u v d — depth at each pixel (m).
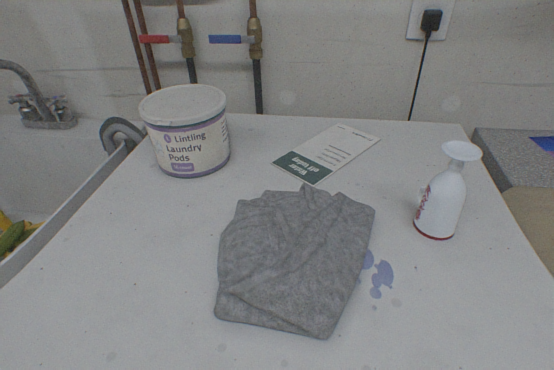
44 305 0.397
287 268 0.355
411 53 0.750
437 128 0.706
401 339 0.352
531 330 0.358
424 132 0.694
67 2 0.808
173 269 0.434
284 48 0.790
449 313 0.373
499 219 0.487
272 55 0.804
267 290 0.336
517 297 0.387
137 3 0.745
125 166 0.628
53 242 0.478
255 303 0.342
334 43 0.764
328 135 0.692
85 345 0.356
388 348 0.345
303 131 0.714
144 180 0.591
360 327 0.364
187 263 0.441
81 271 0.435
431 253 0.441
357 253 0.418
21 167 1.013
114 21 0.815
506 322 0.364
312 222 0.426
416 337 0.353
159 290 0.409
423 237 0.464
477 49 0.722
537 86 0.750
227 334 0.362
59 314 0.387
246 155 0.646
